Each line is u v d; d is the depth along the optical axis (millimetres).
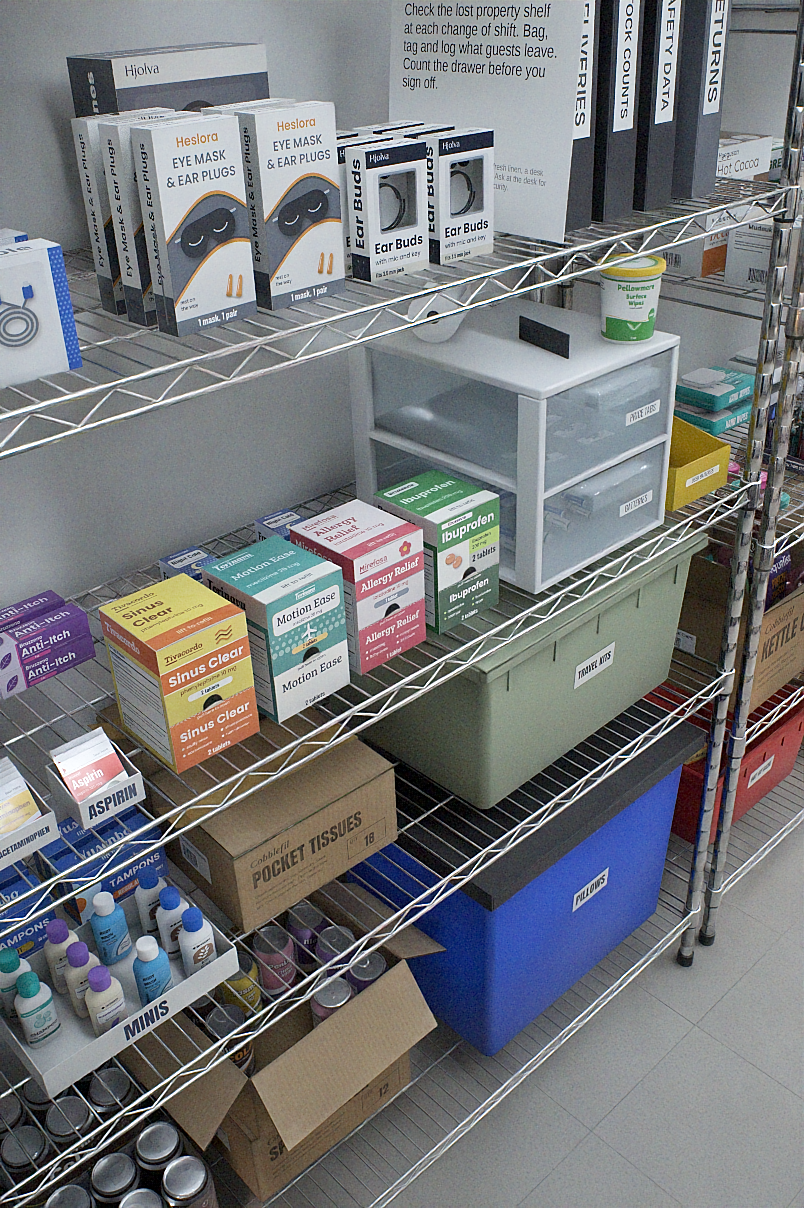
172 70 1095
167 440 1442
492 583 1332
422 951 1682
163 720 1069
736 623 1754
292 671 1146
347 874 1921
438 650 1422
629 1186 1770
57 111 1192
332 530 1217
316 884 1411
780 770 2342
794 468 1971
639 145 1274
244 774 1095
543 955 1798
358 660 1224
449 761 1537
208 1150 1851
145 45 1233
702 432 1622
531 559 1350
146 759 1419
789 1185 1759
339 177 1051
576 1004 2085
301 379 1561
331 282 1026
